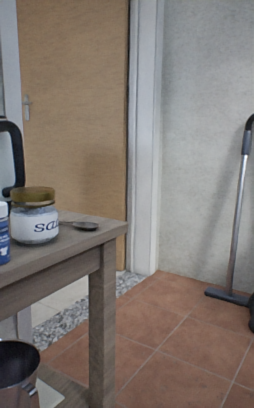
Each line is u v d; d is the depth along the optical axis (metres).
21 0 2.177
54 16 2.043
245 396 1.122
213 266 1.915
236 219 1.706
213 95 1.760
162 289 1.854
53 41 2.079
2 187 0.740
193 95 1.817
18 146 0.693
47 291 0.577
